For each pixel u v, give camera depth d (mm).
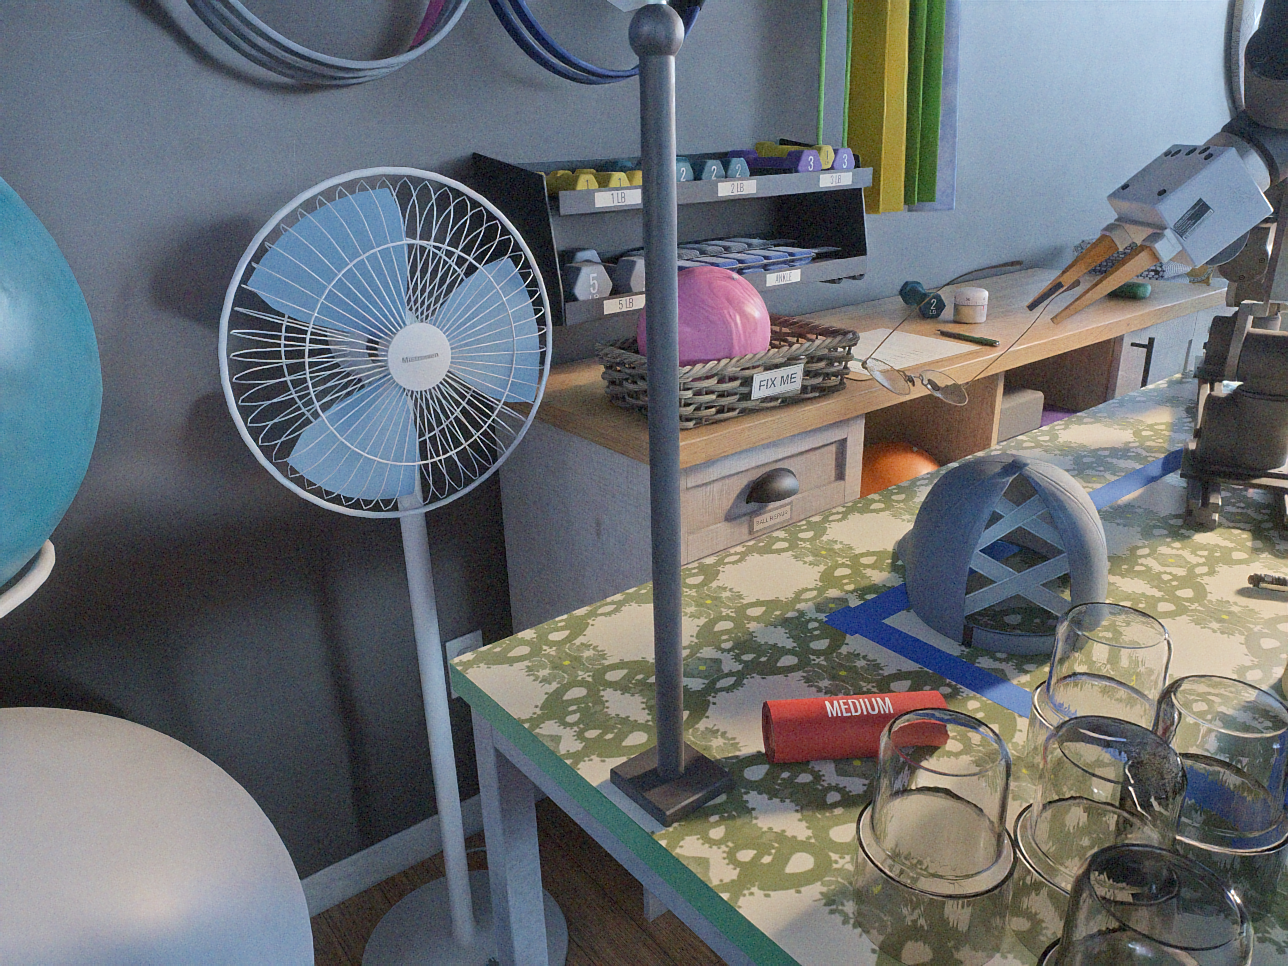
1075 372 1968
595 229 1573
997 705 706
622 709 714
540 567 1528
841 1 1778
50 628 1219
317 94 1245
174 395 1236
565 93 1471
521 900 852
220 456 1293
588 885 1624
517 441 1248
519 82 1418
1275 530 983
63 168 1095
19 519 757
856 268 1665
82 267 1133
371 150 1309
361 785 1582
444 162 1379
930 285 2188
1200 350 2127
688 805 599
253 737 1436
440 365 1103
